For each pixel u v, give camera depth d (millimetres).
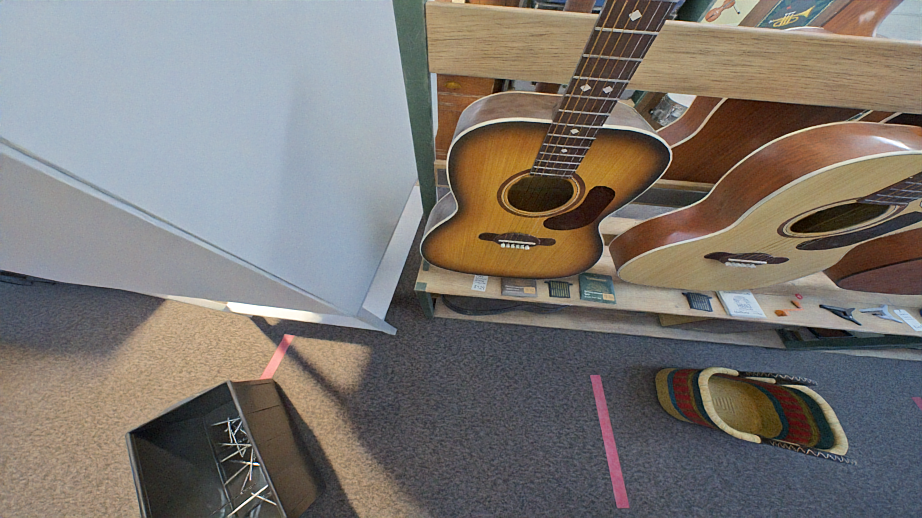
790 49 329
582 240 519
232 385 943
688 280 644
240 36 253
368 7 466
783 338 1398
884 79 350
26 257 432
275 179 332
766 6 1451
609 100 270
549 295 853
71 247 330
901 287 611
